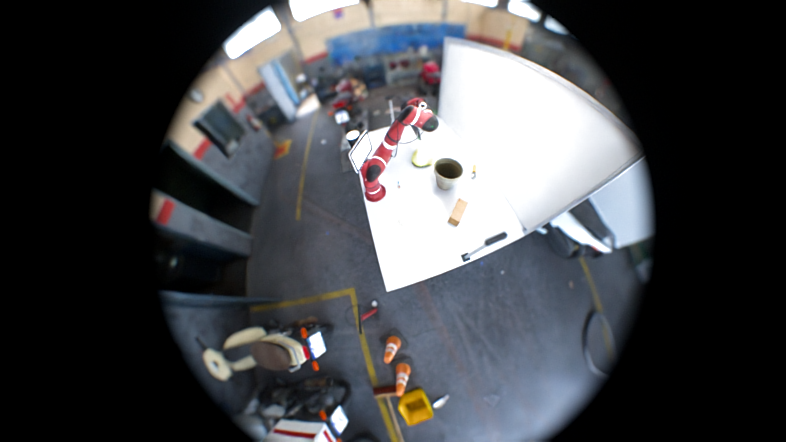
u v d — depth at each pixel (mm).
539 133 644
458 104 1281
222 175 1634
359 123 2285
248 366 883
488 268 1691
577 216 1032
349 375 1325
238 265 2018
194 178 2356
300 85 4924
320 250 1991
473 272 1696
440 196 1236
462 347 1371
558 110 465
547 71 390
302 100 5025
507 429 820
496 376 1165
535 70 455
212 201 3030
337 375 1324
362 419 1074
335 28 2369
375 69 3665
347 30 2526
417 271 1018
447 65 1100
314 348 988
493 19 2205
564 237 1258
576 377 877
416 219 1172
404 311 1603
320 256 1955
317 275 1851
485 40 3001
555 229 1373
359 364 1380
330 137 3119
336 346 1476
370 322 1579
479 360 1281
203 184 2693
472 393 1124
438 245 1075
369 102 3727
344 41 2781
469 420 974
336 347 1471
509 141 907
